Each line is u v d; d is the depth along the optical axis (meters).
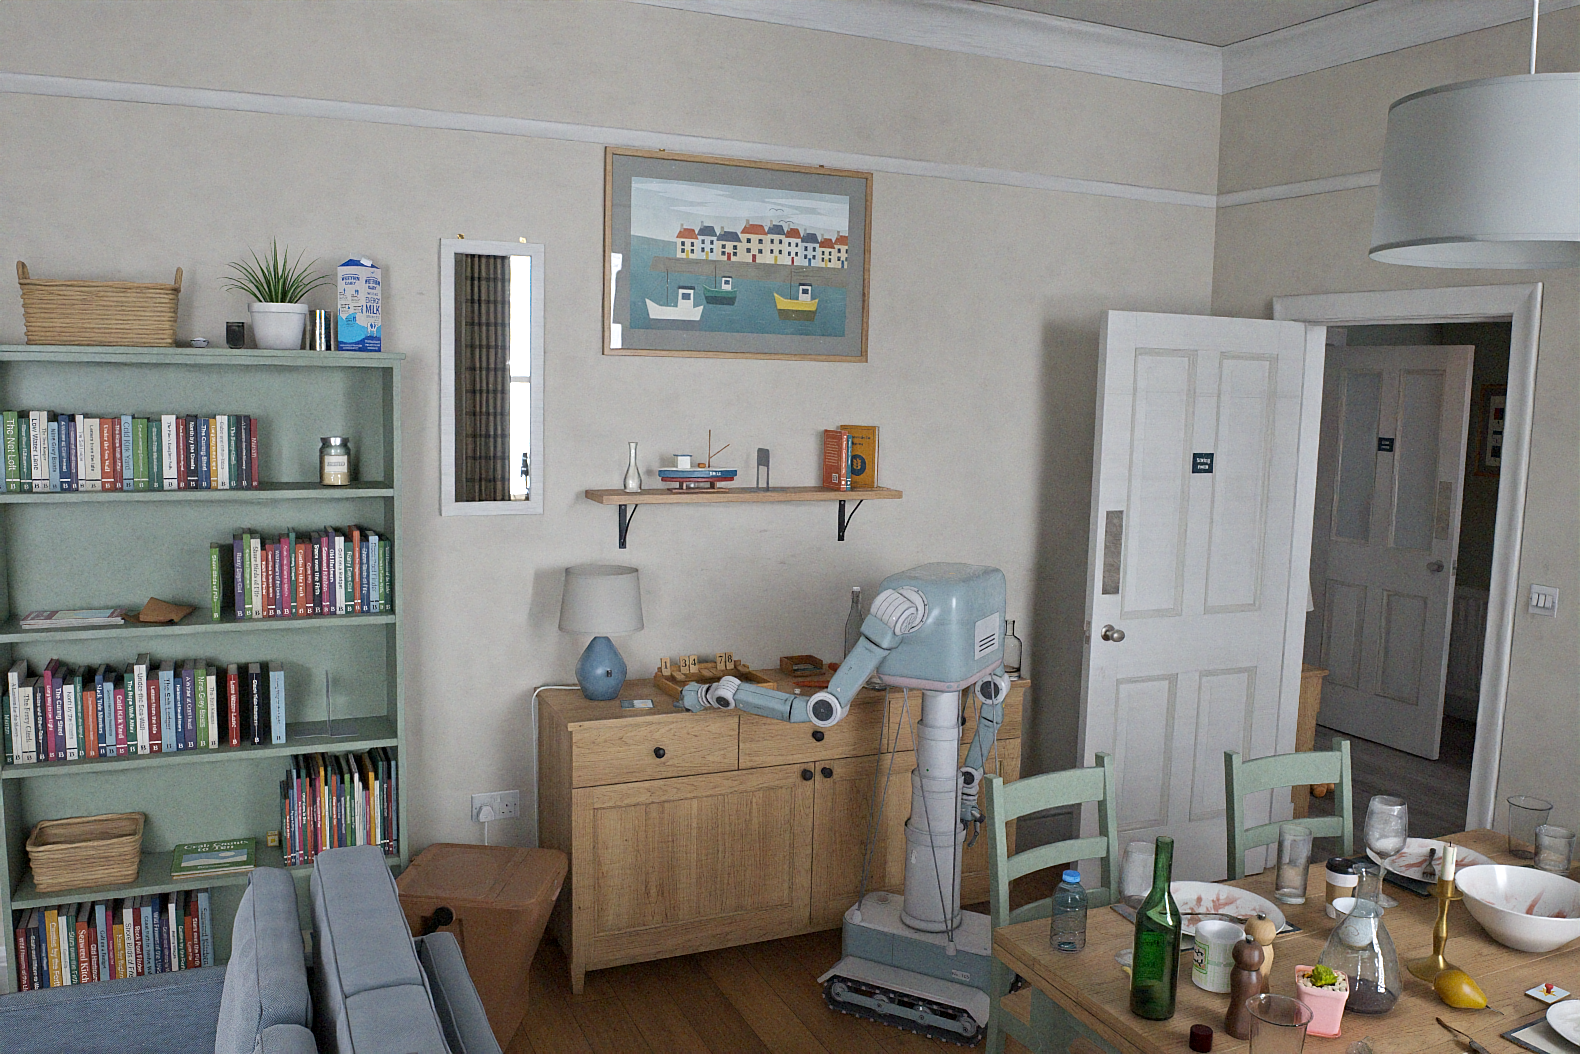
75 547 3.207
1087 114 4.391
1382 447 6.164
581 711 3.524
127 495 3.027
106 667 3.197
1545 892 2.346
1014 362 4.384
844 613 4.221
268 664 3.442
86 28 3.108
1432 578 5.933
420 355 3.553
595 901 3.515
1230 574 4.302
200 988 2.313
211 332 3.319
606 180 3.693
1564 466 3.449
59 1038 2.213
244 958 1.988
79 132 3.131
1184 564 4.217
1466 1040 1.923
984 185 4.251
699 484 3.951
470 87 3.521
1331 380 6.435
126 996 2.263
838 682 3.232
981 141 4.226
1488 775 3.664
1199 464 4.185
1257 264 4.497
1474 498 6.689
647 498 3.676
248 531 3.268
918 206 4.156
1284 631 4.489
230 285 3.325
